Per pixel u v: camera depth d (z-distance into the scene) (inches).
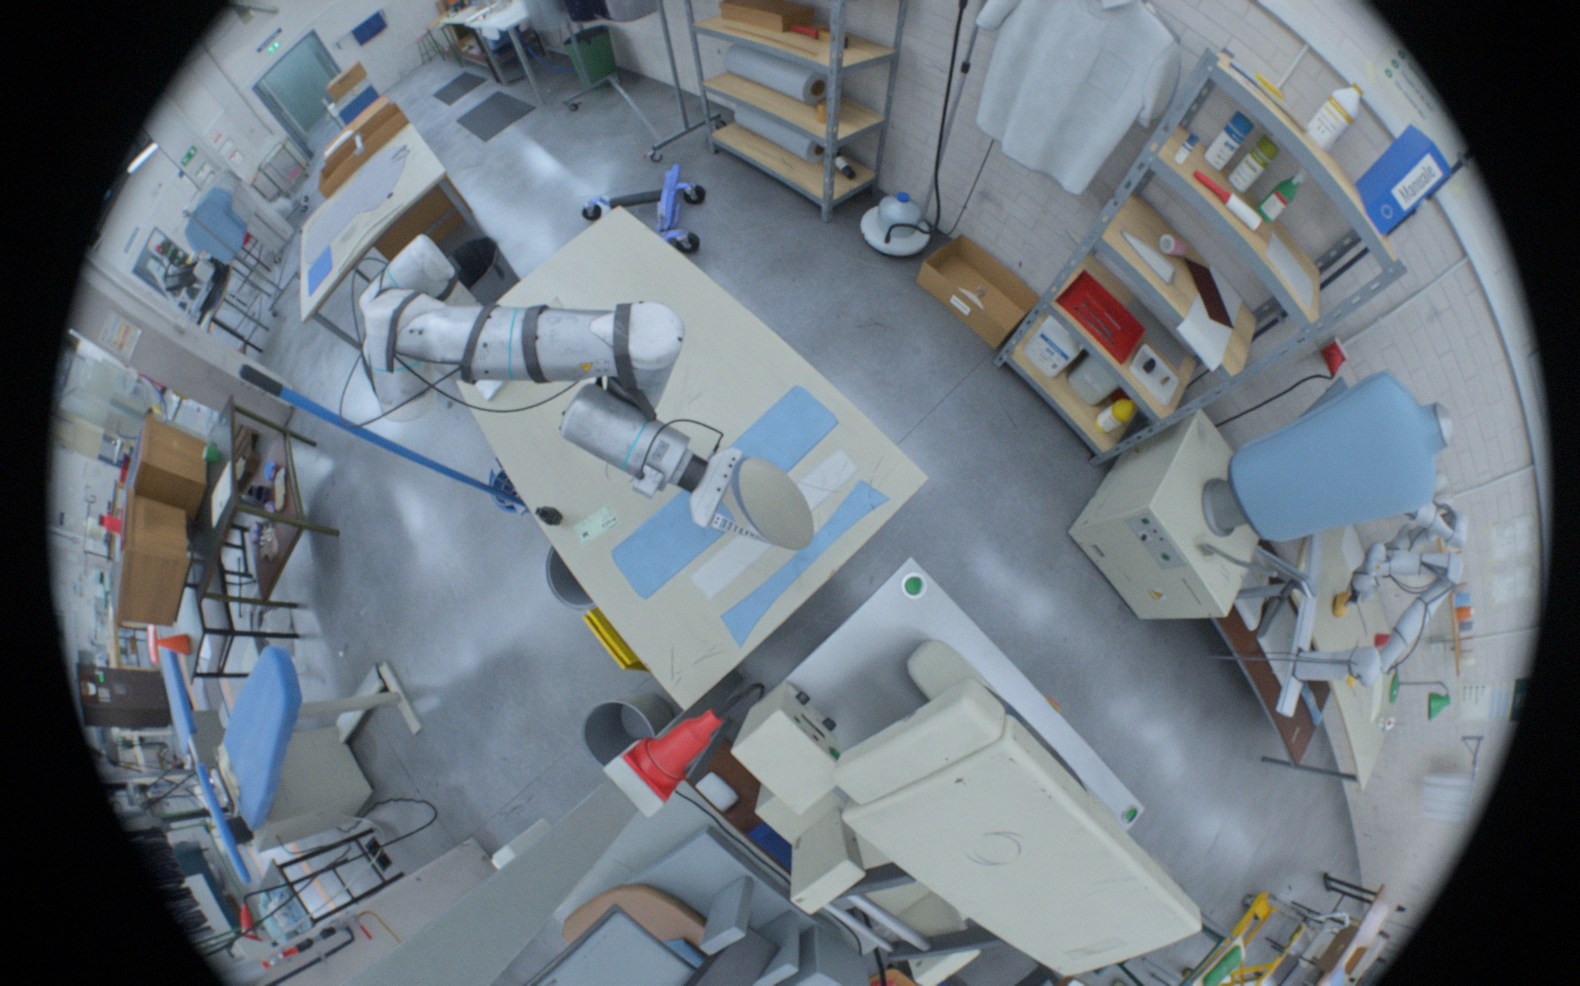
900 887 29.80
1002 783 16.62
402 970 3.65
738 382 39.22
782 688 30.01
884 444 37.90
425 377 19.71
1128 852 14.65
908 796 18.92
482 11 75.40
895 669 33.60
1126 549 56.28
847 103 66.39
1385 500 18.57
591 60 88.80
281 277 87.02
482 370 19.43
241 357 55.66
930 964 20.98
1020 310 78.11
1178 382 52.90
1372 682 18.78
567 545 36.00
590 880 31.44
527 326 19.42
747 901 26.58
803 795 22.50
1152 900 13.64
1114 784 30.41
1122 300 56.00
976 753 17.17
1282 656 48.46
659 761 20.49
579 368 21.63
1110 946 15.10
